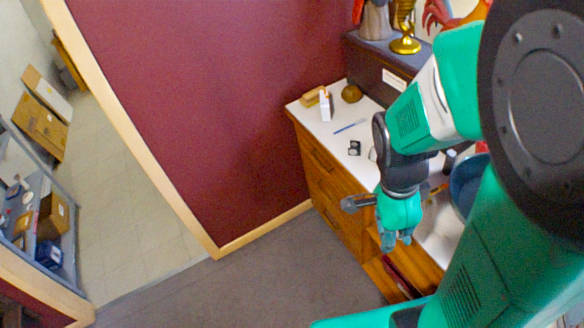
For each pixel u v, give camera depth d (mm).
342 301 1469
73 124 3201
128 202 2173
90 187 2366
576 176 71
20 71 2645
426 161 390
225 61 1095
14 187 1765
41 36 3494
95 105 3402
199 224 1499
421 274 1065
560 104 73
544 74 77
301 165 1647
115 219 2074
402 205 437
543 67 77
